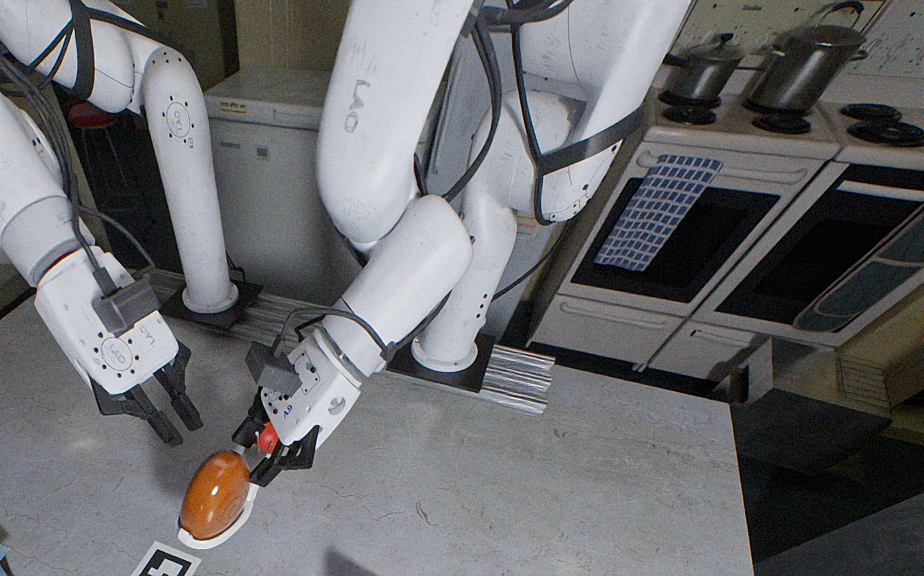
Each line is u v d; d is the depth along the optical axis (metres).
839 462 1.586
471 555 0.545
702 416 0.664
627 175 1.469
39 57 0.494
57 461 0.644
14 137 0.286
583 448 0.635
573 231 1.956
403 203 0.310
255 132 1.725
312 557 0.548
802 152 1.267
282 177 1.822
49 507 0.599
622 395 0.693
